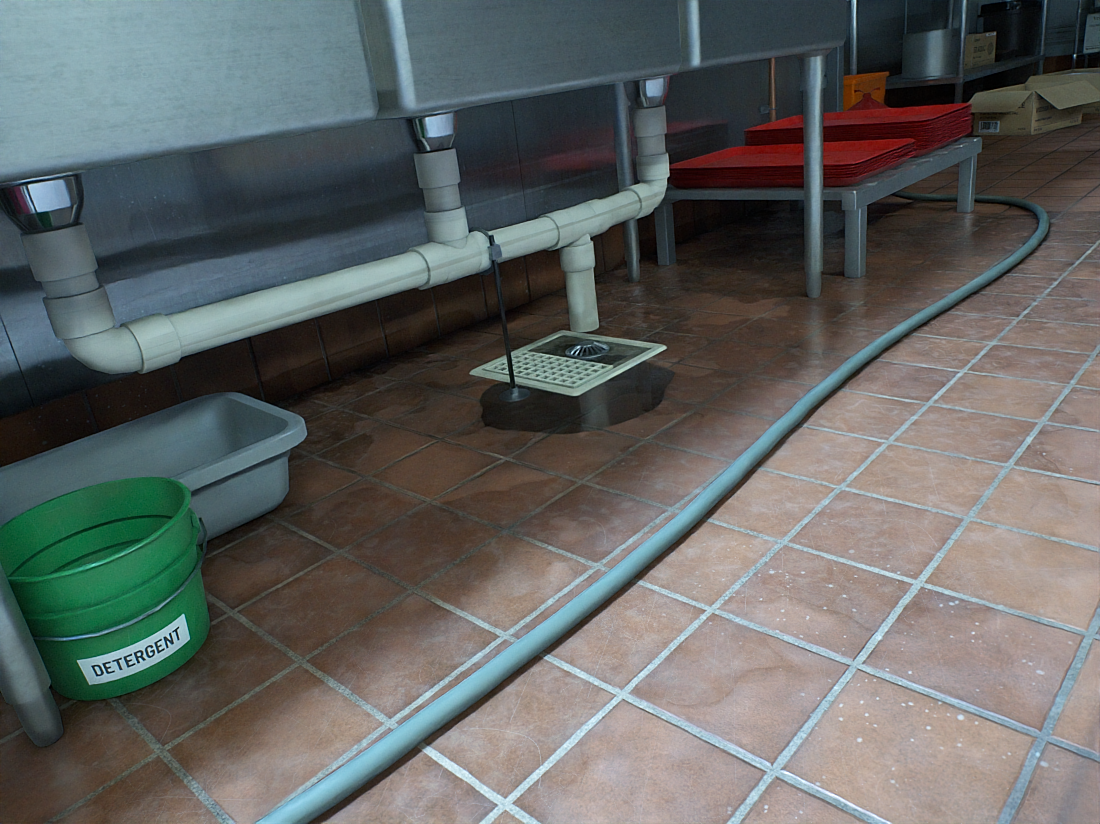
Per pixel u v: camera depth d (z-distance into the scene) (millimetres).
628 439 1325
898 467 1130
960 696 735
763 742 716
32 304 1358
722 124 2730
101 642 851
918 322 1623
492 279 2089
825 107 3229
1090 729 683
